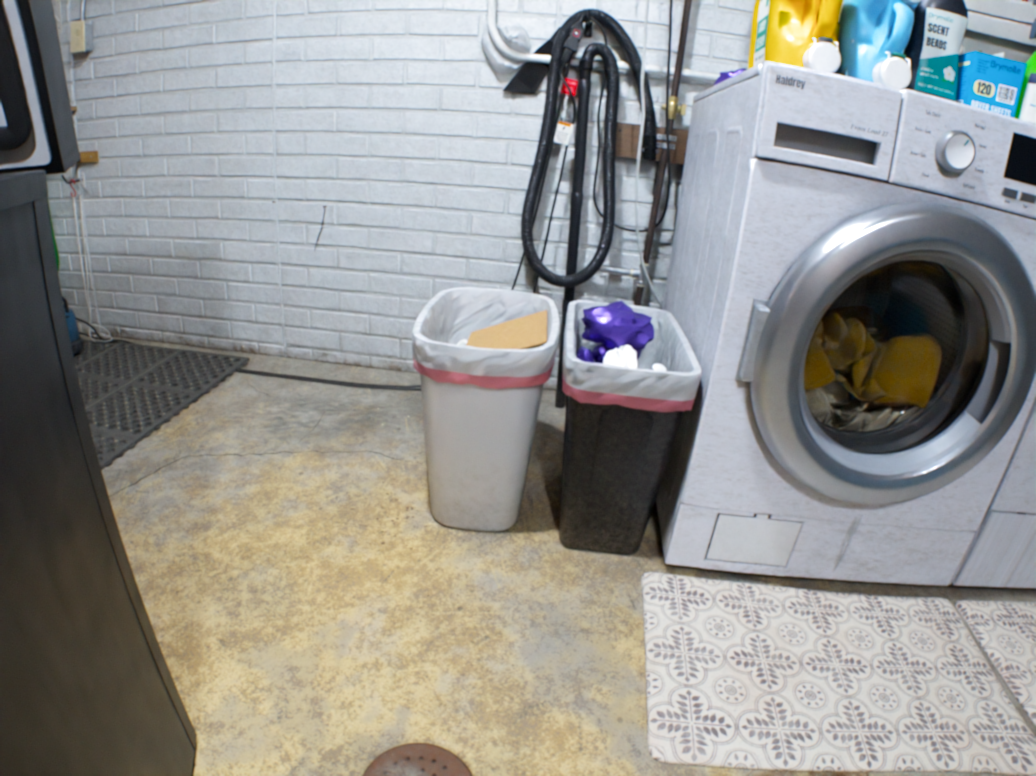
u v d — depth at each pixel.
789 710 0.838
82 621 0.448
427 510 1.318
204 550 1.112
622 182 1.689
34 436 0.401
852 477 0.961
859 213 0.843
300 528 1.215
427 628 0.993
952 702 0.823
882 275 1.407
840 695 0.860
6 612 0.330
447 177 1.755
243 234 1.920
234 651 0.892
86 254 2.044
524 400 1.099
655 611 1.051
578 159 1.594
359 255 1.896
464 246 1.836
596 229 1.757
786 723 0.815
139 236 1.981
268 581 1.057
